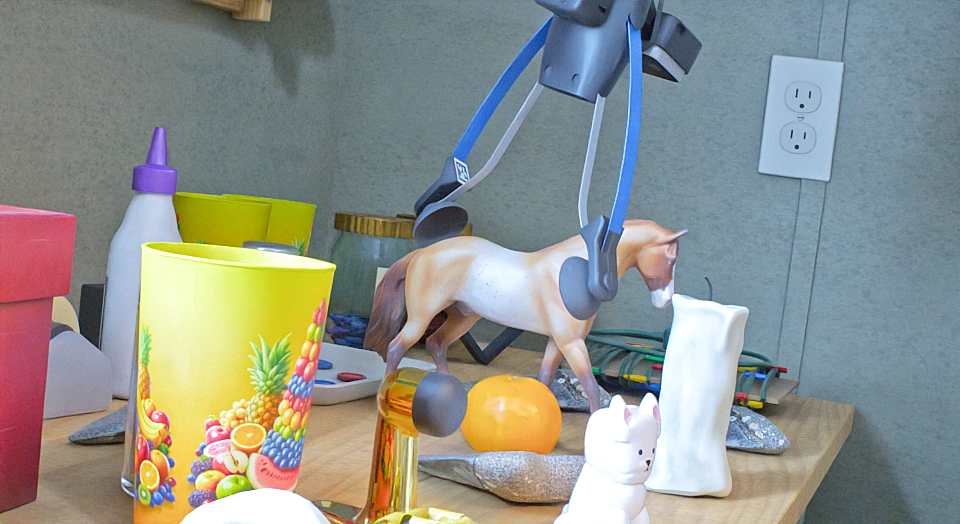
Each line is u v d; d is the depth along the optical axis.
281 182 1.410
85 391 0.844
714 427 0.823
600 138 1.410
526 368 1.300
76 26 1.056
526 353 1.409
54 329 0.820
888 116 1.305
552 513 0.747
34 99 1.022
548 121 1.429
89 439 0.763
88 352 0.841
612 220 0.868
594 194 1.415
